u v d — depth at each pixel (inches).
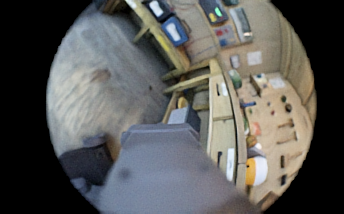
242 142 10.73
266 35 20.01
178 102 40.57
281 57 22.48
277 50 21.68
